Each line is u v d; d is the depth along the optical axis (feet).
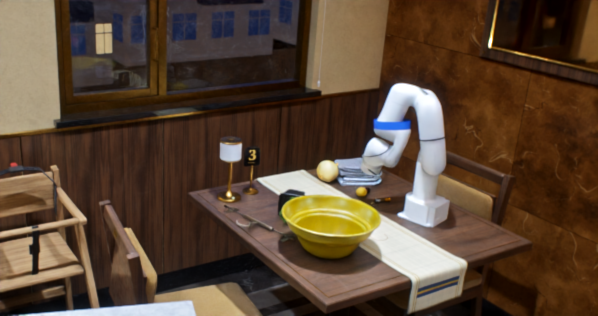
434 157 7.575
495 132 9.996
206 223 11.104
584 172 8.856
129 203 10.265
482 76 10.053
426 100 7.466
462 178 10.677
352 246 7.073
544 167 9.364
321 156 11.857
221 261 11.517
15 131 9.087
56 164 9.480
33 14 8.701
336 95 11.556
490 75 9.925
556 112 9.081
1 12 8.502
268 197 8.709
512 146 9.772
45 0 8.717
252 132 10.957
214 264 11.463
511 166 9.838
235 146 8.269
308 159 11.732
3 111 8.921
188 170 10.592
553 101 9.096
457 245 7.622
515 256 10.009
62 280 10.134
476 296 8.934
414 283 6.879
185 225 10.910
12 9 8.555
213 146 10.675
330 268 7.038
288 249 7.400
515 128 9.683
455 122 10.634
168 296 8.102
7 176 9.190
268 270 11.881
